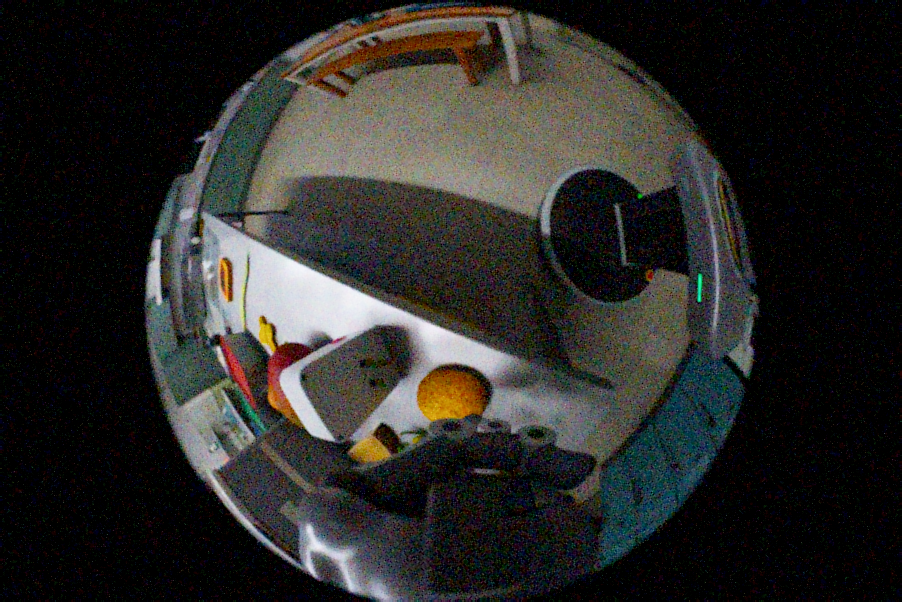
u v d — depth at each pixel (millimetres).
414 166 1048
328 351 171
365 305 245
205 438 624
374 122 1021
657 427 758
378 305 240
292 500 168
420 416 264
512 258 1044
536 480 80
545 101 739
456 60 739
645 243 475
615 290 705
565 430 217
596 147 752
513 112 822
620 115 589
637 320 913
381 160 1082
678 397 687
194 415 573
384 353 242
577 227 698
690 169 72
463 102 867
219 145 543
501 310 895
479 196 1010
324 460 295
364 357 211
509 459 82
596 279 721
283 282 284
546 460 72
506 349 220
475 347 221
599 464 1165
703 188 64
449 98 875
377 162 1091
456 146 964
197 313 541
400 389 261
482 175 977
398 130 1007
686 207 116
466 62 558
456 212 1059
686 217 123
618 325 956
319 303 267
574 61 473
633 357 958
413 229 1137
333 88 813
